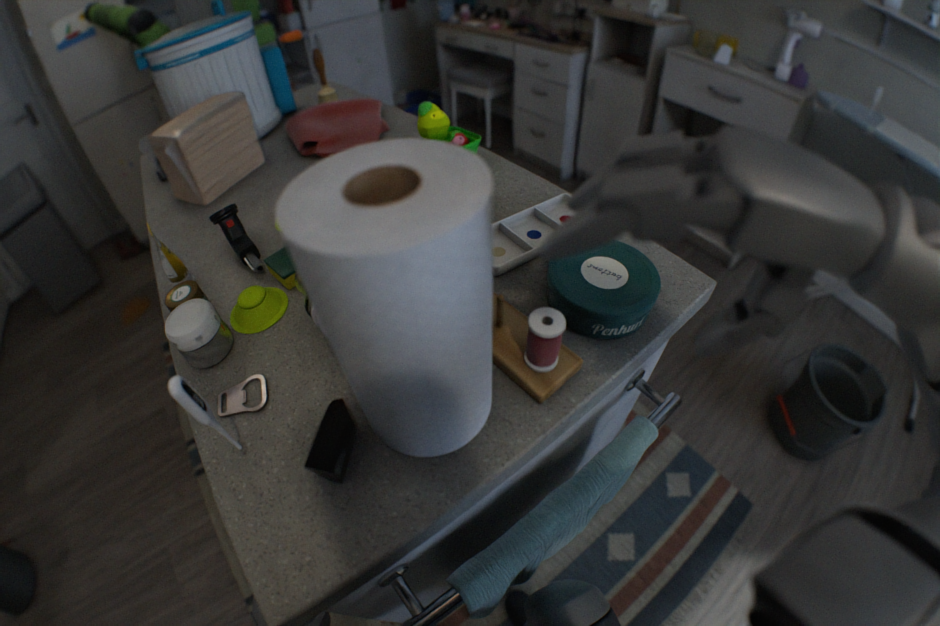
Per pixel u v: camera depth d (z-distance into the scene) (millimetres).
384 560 307
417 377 261
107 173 1807
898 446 1110
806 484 1103
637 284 420
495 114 3070
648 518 1115
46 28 1165
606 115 1930
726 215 148
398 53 2958
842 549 110
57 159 1886
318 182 232
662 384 1417
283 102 918
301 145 762
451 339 247
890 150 1123
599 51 1806
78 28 1280
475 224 204
